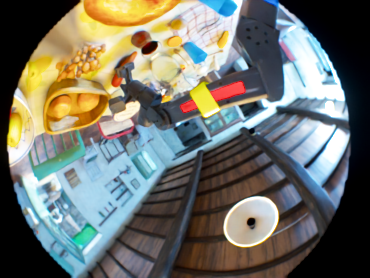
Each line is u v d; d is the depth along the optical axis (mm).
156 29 156
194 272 388
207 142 3674
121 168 2742
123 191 2605
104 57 154
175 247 764
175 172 3688
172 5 63
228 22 163
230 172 1896
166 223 1505
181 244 847
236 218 467
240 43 64
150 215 1862
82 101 197
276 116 2264
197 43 296
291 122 1439
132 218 2110
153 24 131
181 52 330
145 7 54
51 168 183
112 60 186
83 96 193
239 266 274
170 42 230
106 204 1766
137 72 322
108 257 700
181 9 95
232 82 111
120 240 1234
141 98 238
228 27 198
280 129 1675
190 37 244
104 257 670
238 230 380
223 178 1877
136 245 1098
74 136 1196
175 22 135
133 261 691
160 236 1154
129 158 3169
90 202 1435
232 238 332
